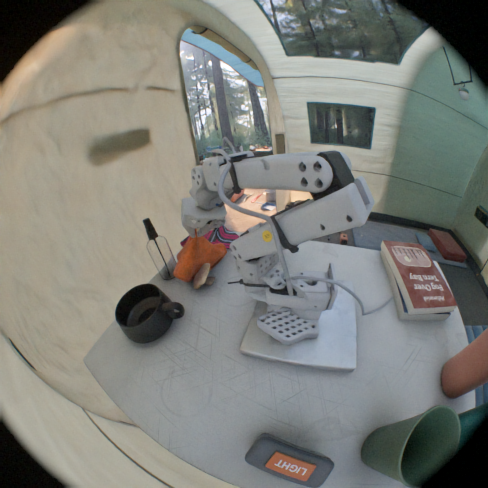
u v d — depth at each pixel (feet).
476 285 2.401
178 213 1.828
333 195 0.298
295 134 5.958
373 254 1.118
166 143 1.441
